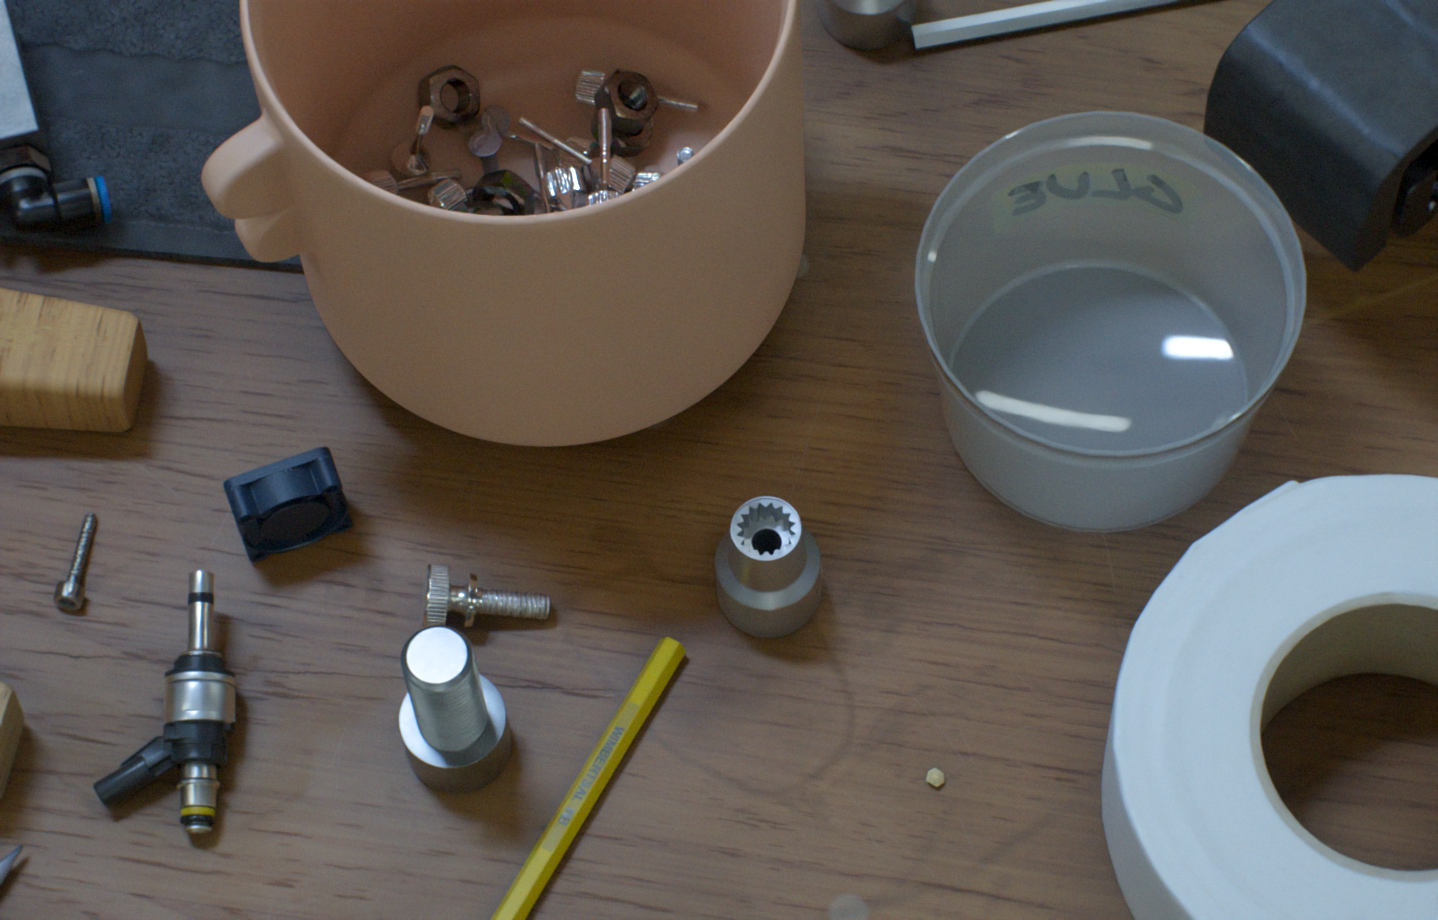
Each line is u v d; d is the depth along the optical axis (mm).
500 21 1186
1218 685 1055
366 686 1119
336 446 1153
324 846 1099
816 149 1193
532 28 1189
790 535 1099
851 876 1091
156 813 1104
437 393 1109
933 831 1096
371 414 1157
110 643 1127
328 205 1040
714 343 1107
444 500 1144
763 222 1079
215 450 1154
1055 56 1205
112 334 1138
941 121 1196
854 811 1099
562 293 1043
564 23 1189
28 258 1183
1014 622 1123
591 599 1129
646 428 1153
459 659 1051
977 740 1107
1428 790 1097
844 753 1107
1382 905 1027
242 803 1105
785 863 1093
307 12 1104
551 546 1137
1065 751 1105
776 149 1058
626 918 1087
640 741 1110
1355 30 1092
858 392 1156
